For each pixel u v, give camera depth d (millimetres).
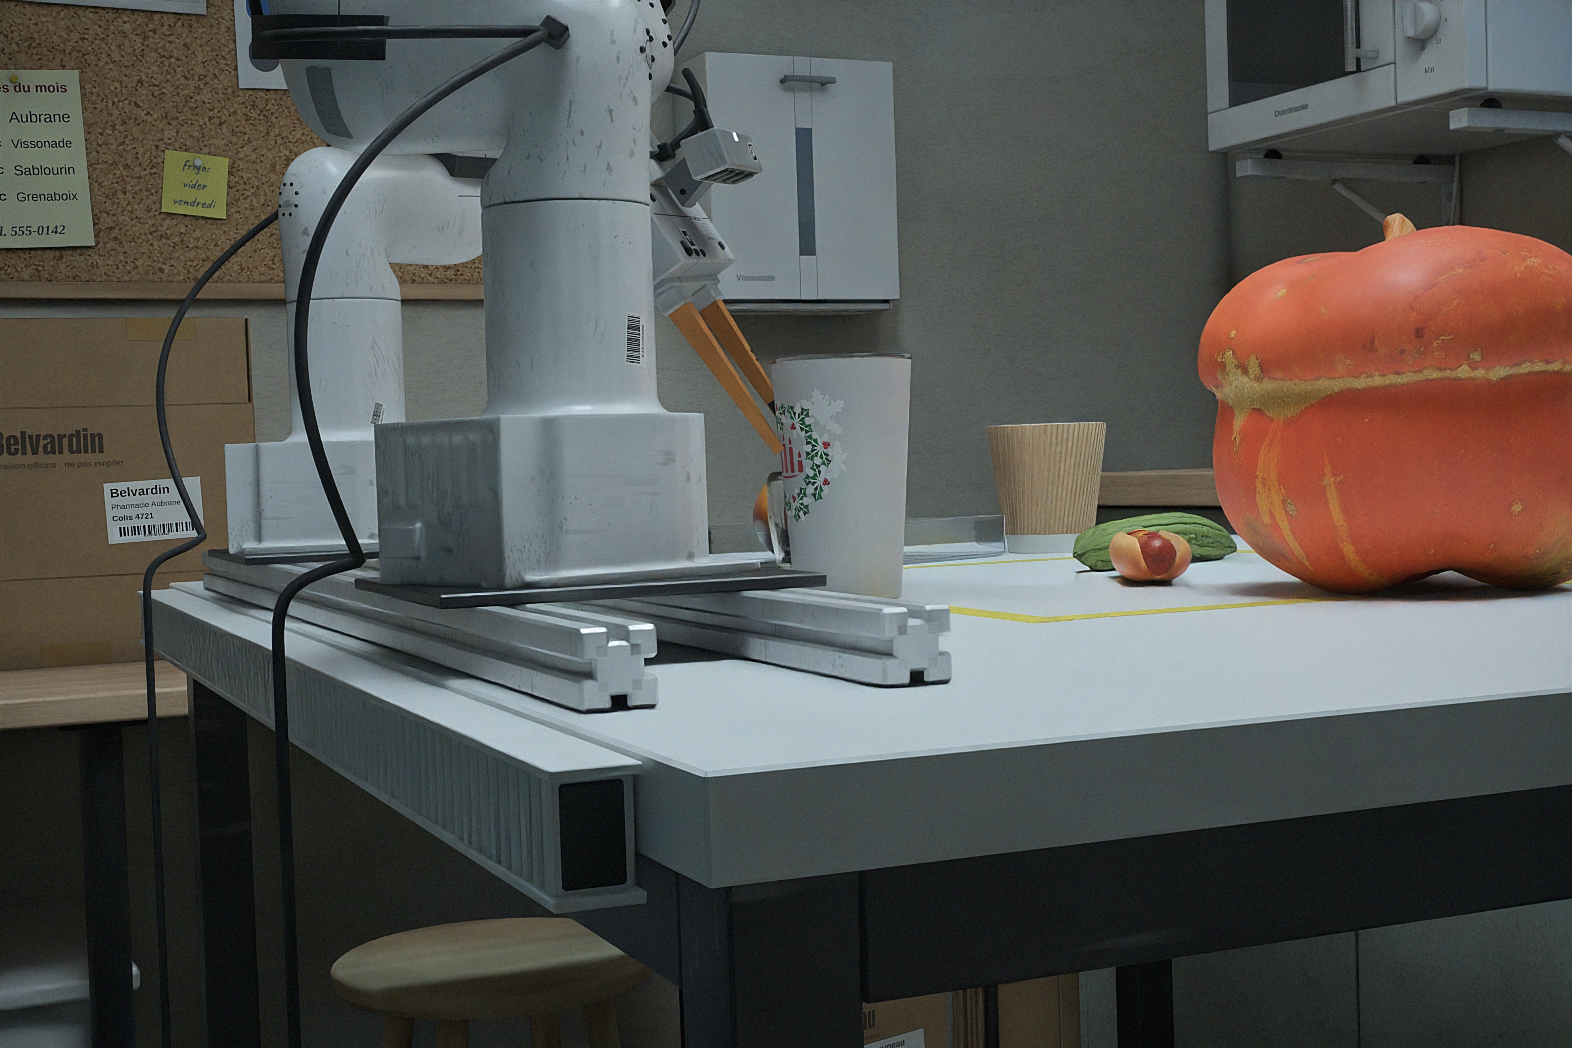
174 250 2513
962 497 2996
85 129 2467
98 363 2199
